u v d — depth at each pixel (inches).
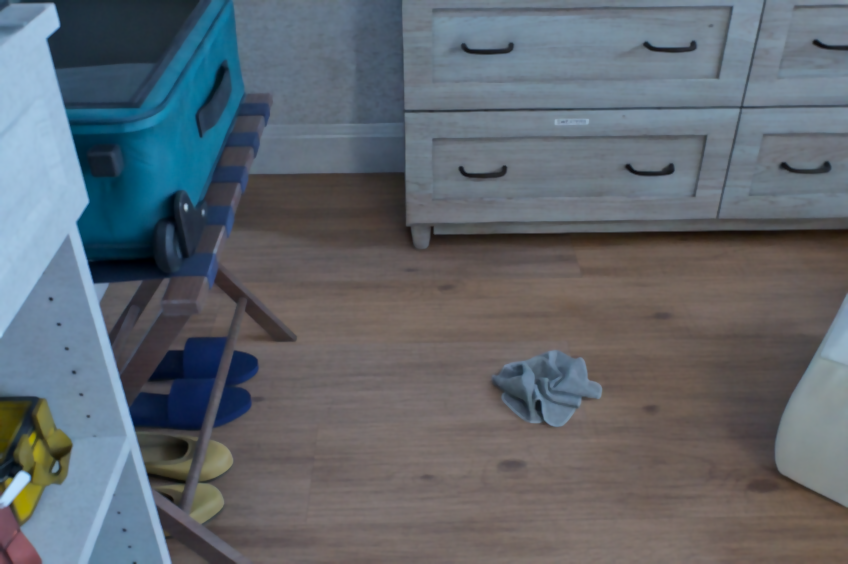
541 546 50.46
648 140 71.23
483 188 73.53
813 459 51.38
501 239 79.86
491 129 70.09
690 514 52.41
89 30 51.36
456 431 58.56
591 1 64.24
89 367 34.88
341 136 89.18
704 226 77.33
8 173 25.06
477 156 71.77
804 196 74.30
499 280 74.10
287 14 82.28
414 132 70.10
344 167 91.21
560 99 68.70
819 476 51.87
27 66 26.30
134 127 34.68
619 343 66.63
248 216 83.75
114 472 35.49
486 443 57.59
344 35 83.57
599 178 73.20
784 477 54.90
